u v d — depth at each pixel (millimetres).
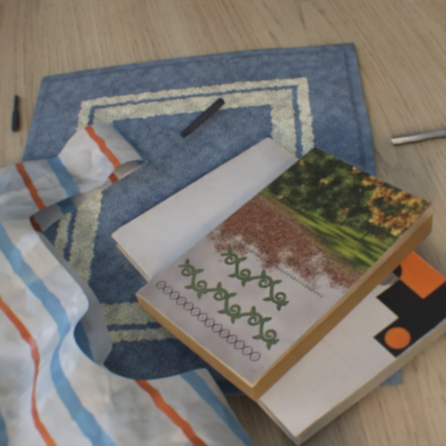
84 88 734
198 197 601
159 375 523
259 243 538
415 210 527
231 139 660
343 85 685
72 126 700
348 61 705
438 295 514
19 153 694
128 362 533
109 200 634
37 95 745
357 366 489
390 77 690
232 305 508
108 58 766
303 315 492
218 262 533
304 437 474
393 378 496
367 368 487
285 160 614
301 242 532
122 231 590
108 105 712
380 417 484
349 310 513
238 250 537
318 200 554
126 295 570
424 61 698
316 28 751
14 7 860
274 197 564
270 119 669
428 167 615
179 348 534
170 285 526
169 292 523
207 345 491
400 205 534
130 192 636
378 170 620
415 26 734
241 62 725
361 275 503
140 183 641
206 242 546
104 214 625
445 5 750
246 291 513
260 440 486
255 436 489
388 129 648
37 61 782
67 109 717
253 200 566
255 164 615
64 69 766
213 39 762
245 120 673
